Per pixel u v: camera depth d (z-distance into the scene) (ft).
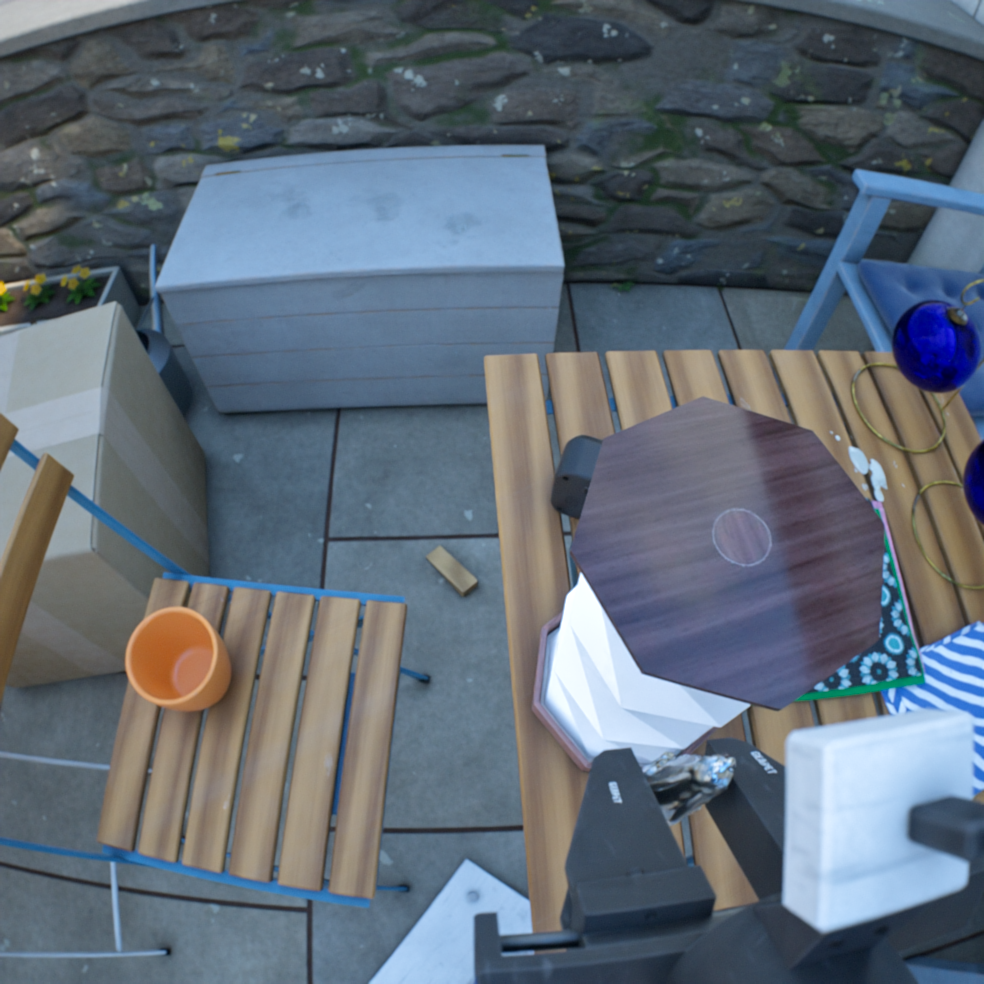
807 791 0.338
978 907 3.252
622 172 4.956
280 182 4.411
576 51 4.045
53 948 3.128
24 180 4.474
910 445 2.179
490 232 4.087
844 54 3.881
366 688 2.617
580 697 1.418
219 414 5.218
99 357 3.305
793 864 0.342
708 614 0.925
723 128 4.555
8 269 5.265
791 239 5.503
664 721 1.259
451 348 4.629
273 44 3.865
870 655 1.772
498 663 4.237
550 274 4.058
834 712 1.707
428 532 4.706
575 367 2.320
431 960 3.265
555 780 1.634
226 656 2.456
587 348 5.587
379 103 4.363
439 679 4.179
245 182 4.429
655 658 0.893
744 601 0.934
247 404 5.059
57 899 3.302
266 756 2.462
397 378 4.888
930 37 3.571
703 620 0.920
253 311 4.203
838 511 1.010
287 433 5.123
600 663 1.176
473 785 3.842
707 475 1.042
